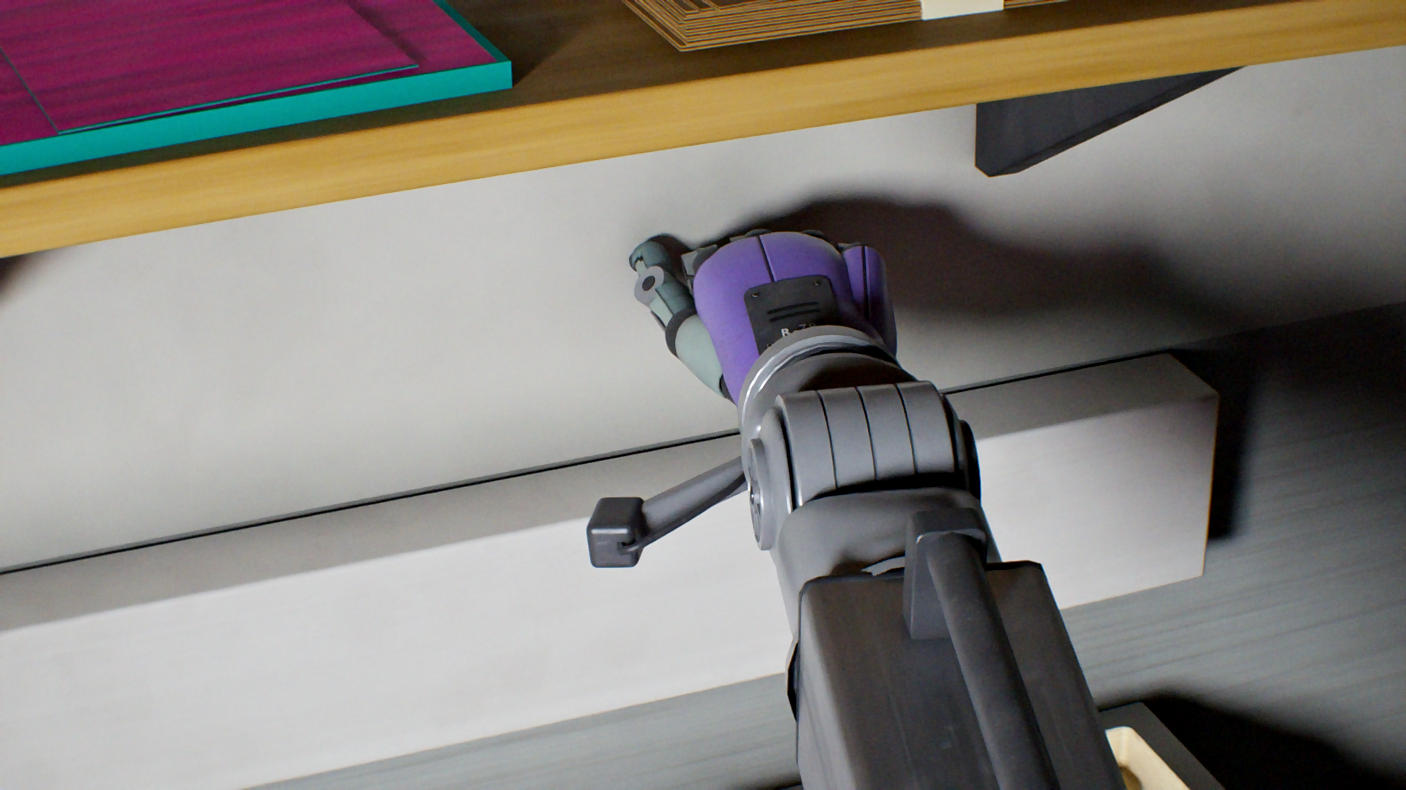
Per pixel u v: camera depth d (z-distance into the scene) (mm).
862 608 765
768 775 1255
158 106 767
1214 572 1303
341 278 1060
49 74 797
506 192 1070
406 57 800
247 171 765
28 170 753
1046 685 733
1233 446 1271
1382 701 1390
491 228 1075
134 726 1054
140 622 1034
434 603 1080
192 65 800
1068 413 1168
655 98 803
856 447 856
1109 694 1313
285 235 1043
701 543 1115
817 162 1117
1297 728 1375
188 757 1070
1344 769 1403
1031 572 779
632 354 1125
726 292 1015
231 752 1076
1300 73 1188
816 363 928
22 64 807
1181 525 1209
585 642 1116
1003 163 1112
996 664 681
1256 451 1278
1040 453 1160
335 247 1053
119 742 1055
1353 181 1227
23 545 1060
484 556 1079
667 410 1144
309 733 1086
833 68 821
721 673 1149
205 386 1059
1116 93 1003
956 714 723
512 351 1104
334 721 1088
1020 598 768
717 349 1007
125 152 763
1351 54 1194
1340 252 1243
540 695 1120
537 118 792
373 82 786
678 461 1134
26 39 830
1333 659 1362
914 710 724
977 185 1151
